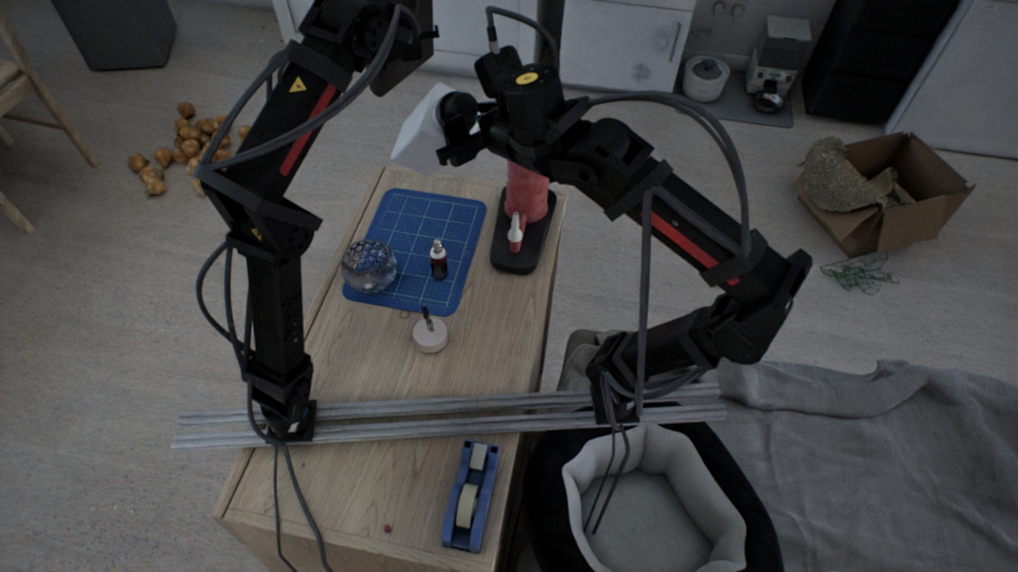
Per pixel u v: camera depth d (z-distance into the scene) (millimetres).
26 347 2092
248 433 984
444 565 891
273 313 808
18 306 2191
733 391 1510
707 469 1239
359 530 918
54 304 2199
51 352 2082
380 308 1158
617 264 2345
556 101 663
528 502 1249
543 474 1241
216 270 2301
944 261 2379
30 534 1732
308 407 995
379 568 972
